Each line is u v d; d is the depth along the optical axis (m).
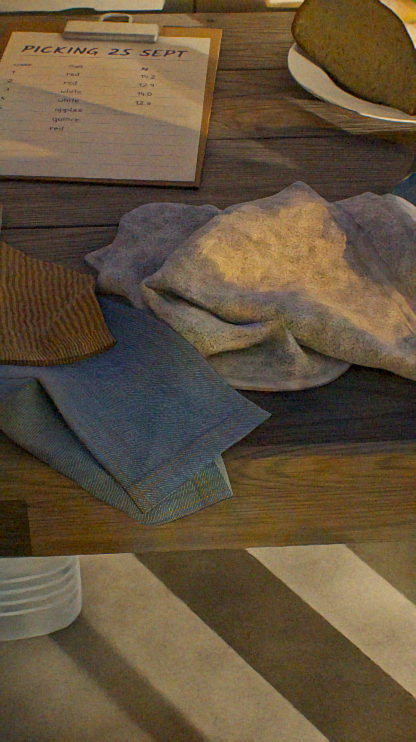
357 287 0.937
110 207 1.049
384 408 0.852
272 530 0.899
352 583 1.712
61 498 0.864
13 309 0.916
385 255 0.949
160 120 1.163
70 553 0.900
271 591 1.699
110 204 1.053
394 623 1.658
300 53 1.239
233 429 0.826
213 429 0.823
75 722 1.531
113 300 0.911
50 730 1.521
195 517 0.885
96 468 0.791
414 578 1.721
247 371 0.874
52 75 1.233
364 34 1.168
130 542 0.897
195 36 1.311
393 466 0.825
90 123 1.156
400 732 1.526
